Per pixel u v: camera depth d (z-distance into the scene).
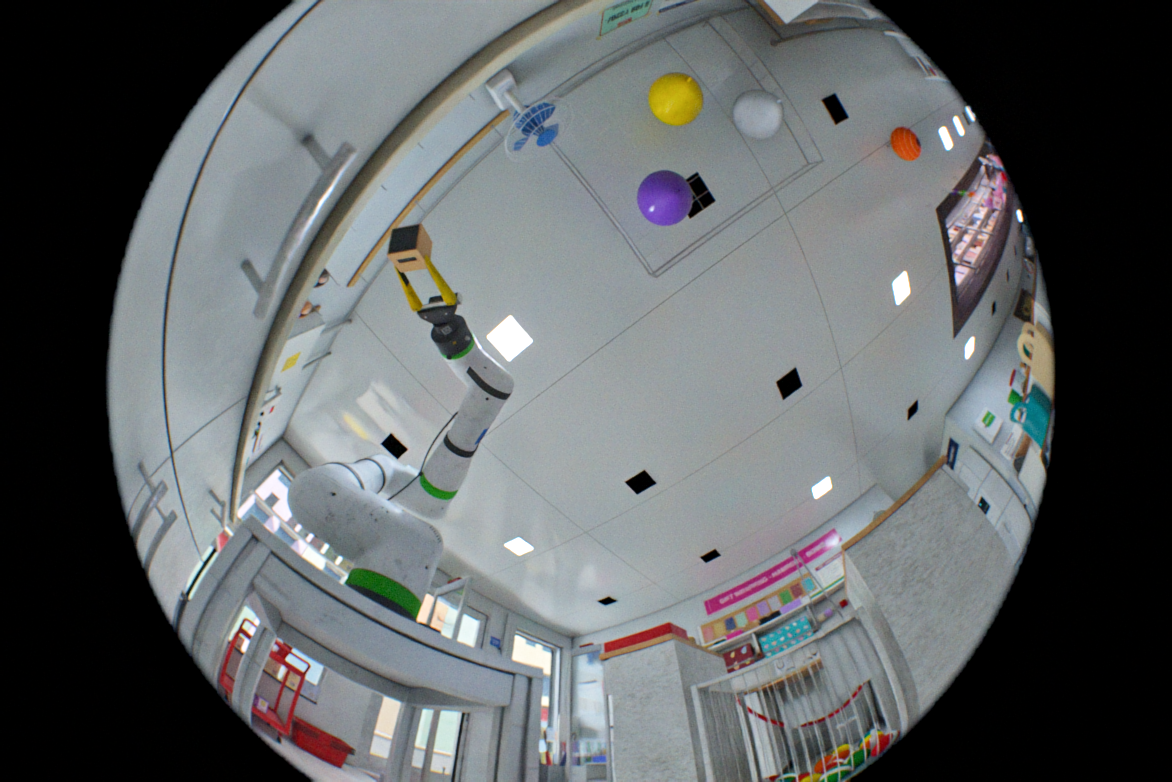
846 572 0.565
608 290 1.595
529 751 0.172
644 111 1.190
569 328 1.683
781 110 0.879
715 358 1.761
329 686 1.090
